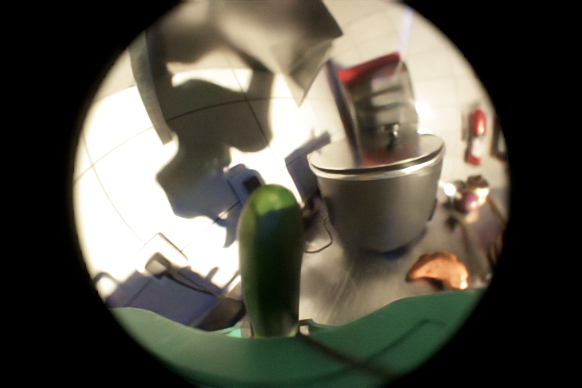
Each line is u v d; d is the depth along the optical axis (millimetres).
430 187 114
